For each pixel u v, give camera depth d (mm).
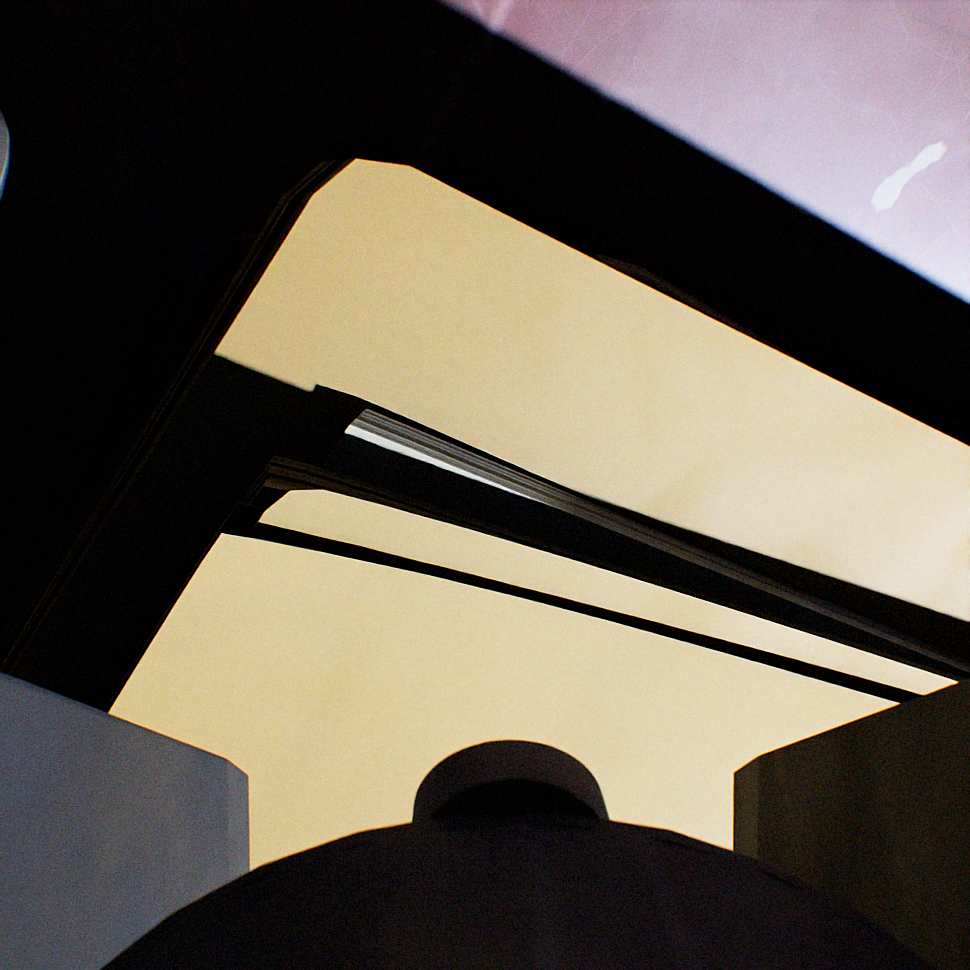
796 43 219
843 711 252
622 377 214
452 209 193
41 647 217
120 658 222
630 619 230
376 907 65
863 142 231
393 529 207
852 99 227
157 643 206
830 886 142
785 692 246
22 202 204
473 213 194
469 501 216
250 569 202
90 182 205
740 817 172
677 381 217
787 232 237
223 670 213
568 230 227
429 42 205
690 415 221
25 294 212
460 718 233
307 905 68
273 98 204
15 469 227
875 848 132
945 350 259
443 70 208
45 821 118
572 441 218
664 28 213
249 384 200
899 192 238
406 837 73
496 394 211
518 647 226
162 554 213
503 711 235
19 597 241
